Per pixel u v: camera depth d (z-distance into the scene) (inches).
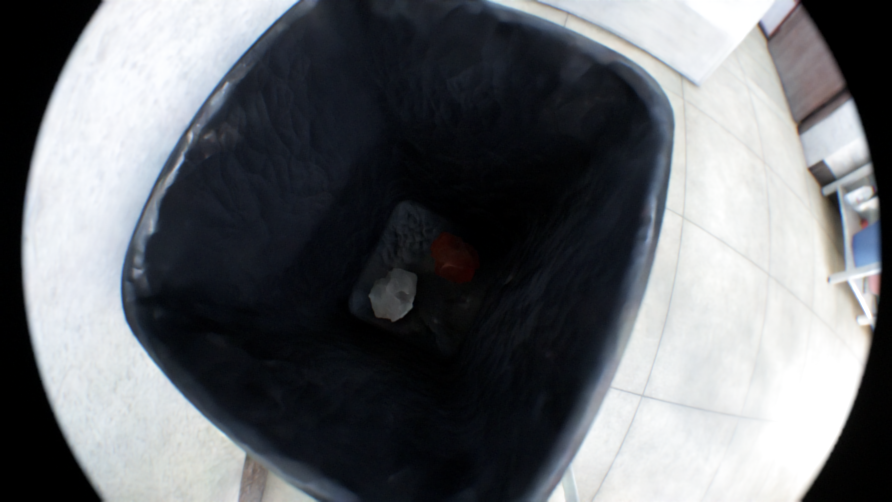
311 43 9.21
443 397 14.56
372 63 11.80
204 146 7.23
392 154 19.30
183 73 6.12
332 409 8.43
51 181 2.54
